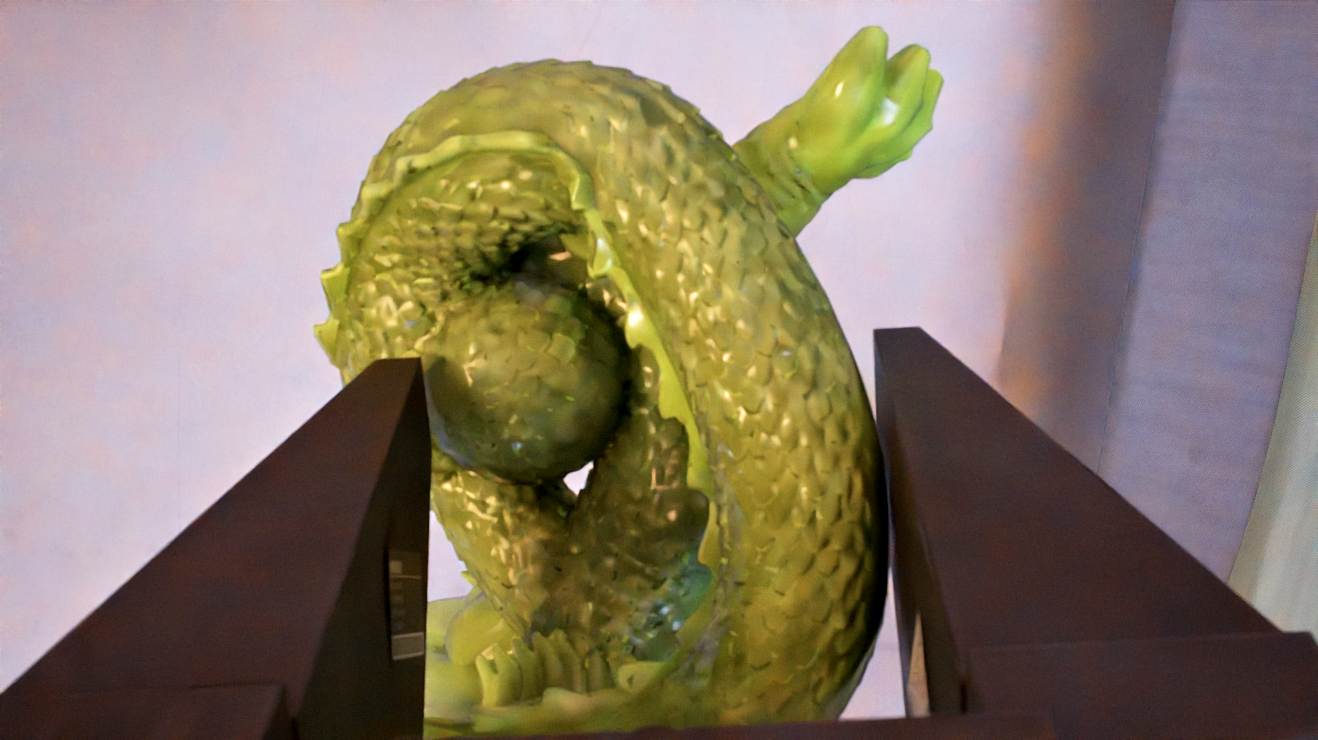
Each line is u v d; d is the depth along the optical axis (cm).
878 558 19.6
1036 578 15.7
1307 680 13.4
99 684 15.3
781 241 19.7
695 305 19.5
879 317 51.6
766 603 19.3
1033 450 18.0
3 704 14.5
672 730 12.8
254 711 14.1
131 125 39.8
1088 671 13.8
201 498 42.1
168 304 40.9
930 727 12.6
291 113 41.6
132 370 40.7
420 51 43.0
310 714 15.1
